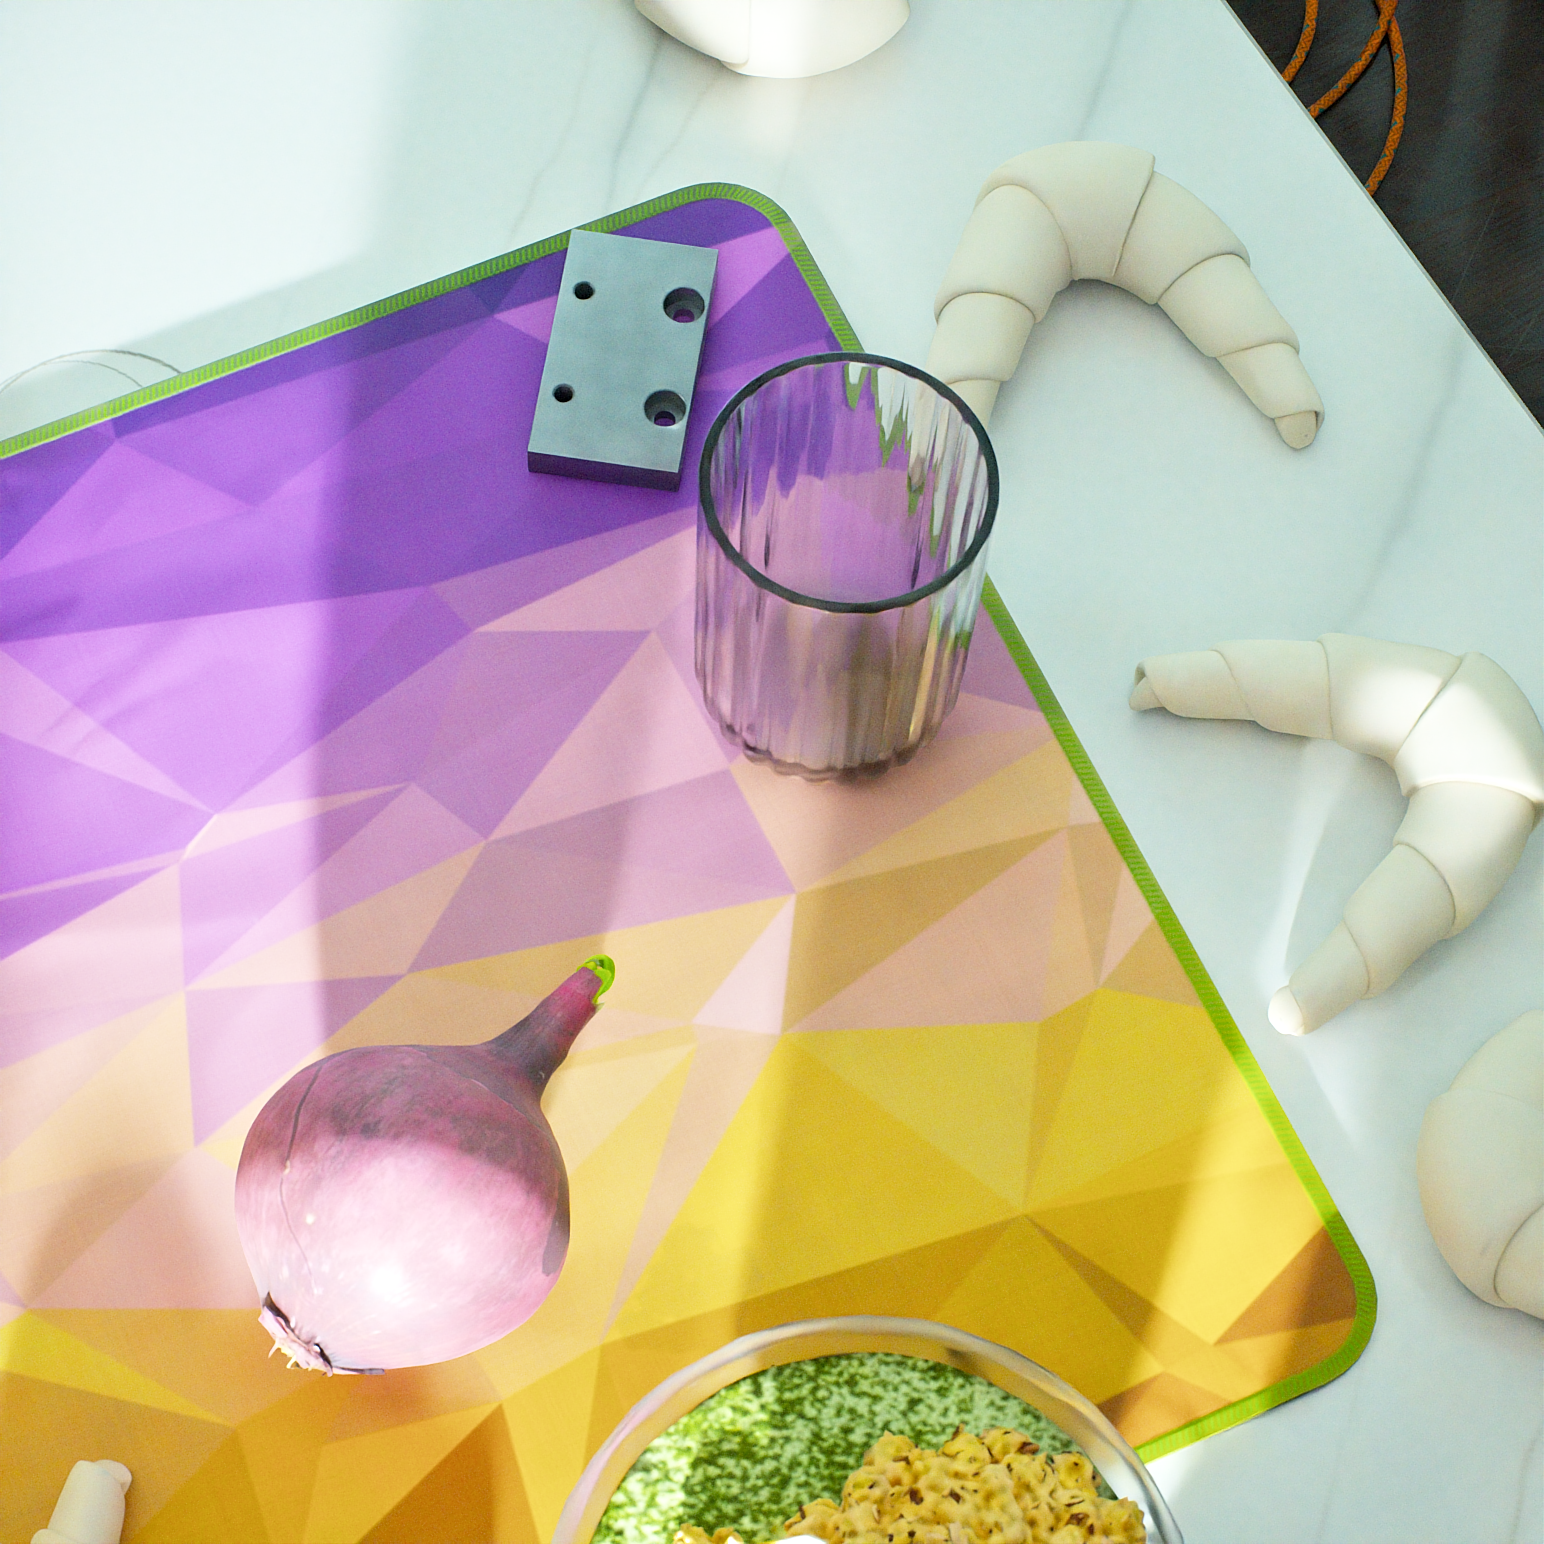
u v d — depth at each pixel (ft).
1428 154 4.644
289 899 3.207
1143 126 3.546
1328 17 4.719
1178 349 3.453
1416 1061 3.190
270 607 3.314
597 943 3.200
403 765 3.259
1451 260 4.586
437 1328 2.900
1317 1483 3.046
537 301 3.442
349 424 3.387
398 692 3.285
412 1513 3.005
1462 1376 3.084
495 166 3.509
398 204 3.490
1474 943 3.233
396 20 3.569
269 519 3.348
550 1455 3.027
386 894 3.212
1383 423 3.429
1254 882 3.249
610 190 3.502
